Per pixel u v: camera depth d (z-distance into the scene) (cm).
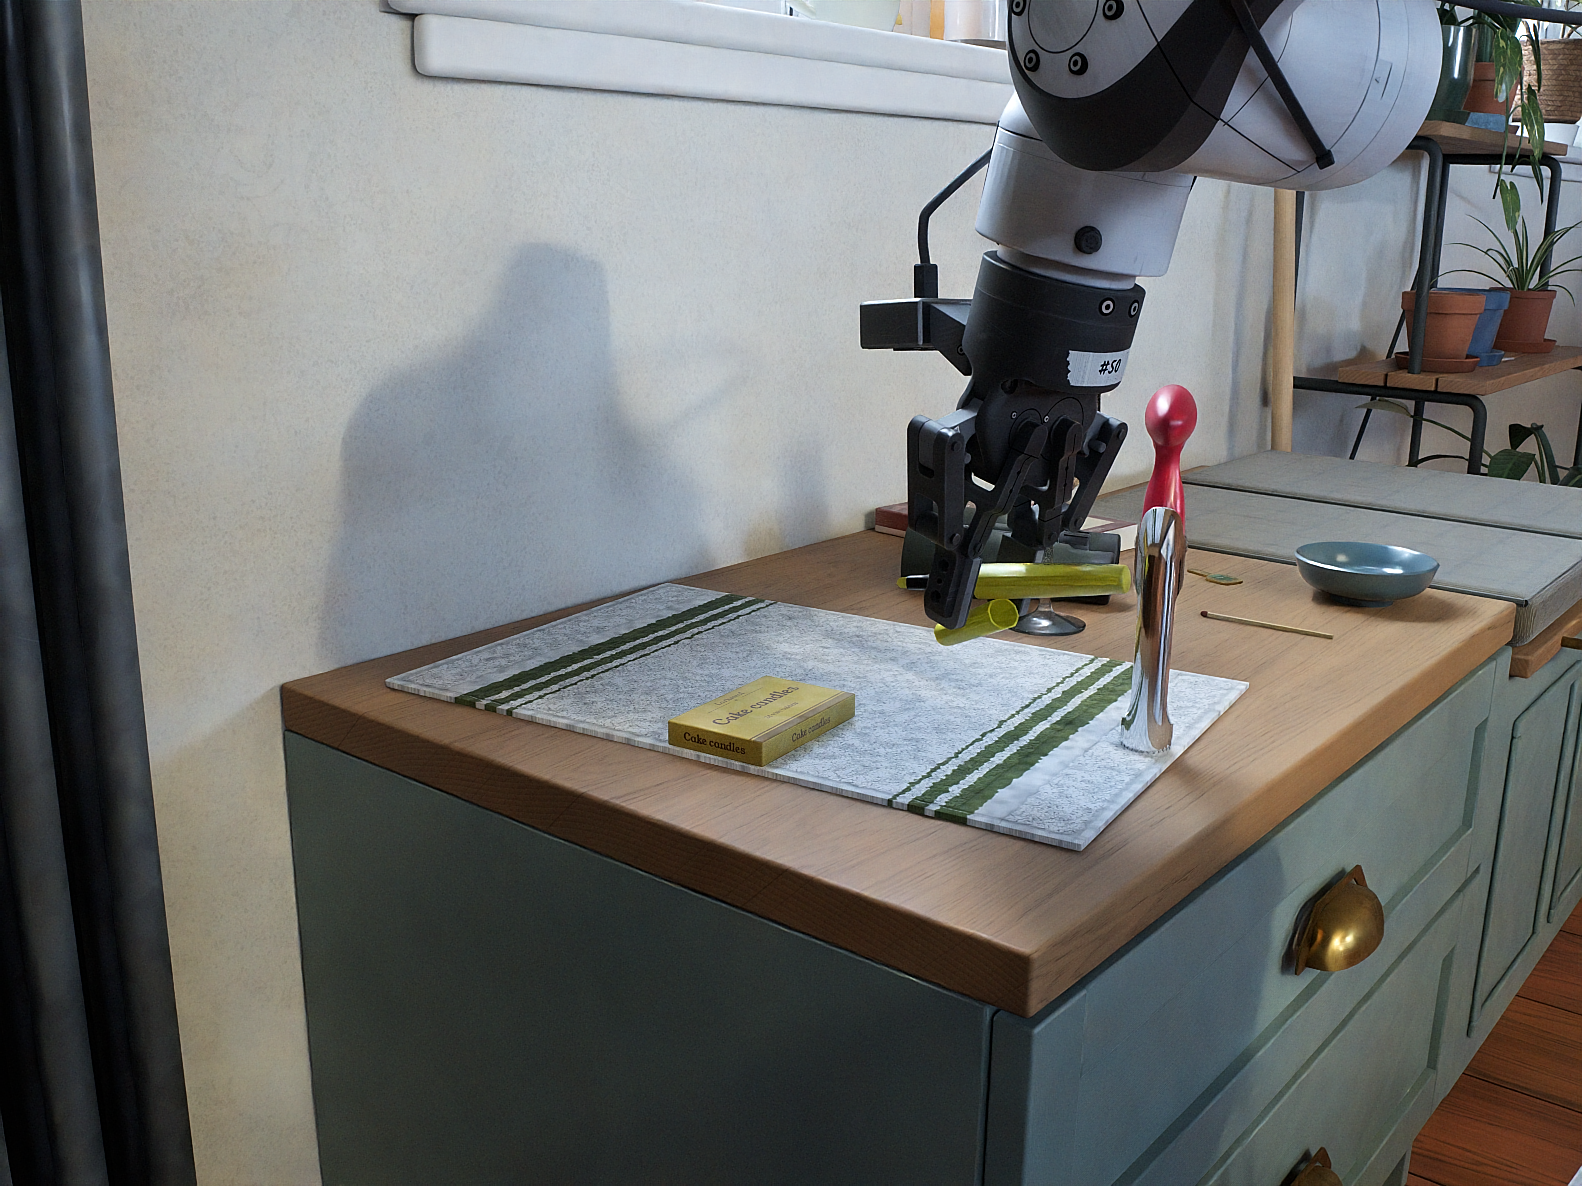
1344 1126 104.1
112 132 77.5
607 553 111.2
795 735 80.1
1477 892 120.5
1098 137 51.7
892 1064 65.5
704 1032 72.8
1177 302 177.3
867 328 75.0
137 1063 73.8
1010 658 97.0
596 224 104.8
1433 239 181.3
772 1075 70.4
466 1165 88.3
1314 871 85.7
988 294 67.2
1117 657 98.8
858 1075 66.9
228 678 88.5
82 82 63.0
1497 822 121.8
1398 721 94.1
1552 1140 134.4
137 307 80.3
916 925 63.1
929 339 72.9
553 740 82.2
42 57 61.7
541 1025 80.9
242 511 87.3
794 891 67.2
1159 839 70.7
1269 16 48.1
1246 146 53.4
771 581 116.7
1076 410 71.5
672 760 79.6
